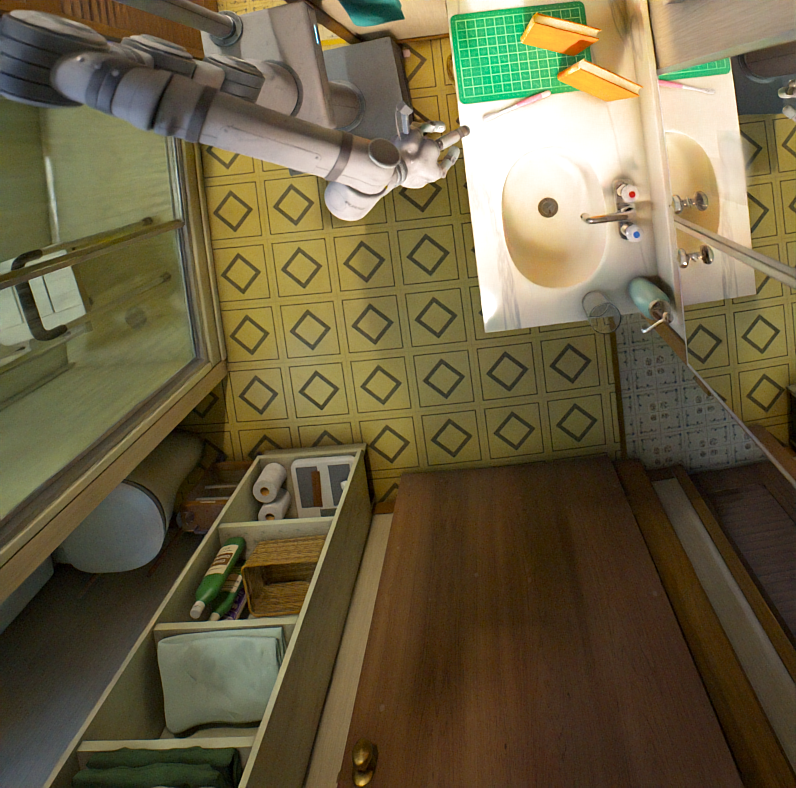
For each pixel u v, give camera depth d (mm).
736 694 1015
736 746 919
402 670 1117
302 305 1893
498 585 1340
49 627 1398
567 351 1889
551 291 1082
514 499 1682
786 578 1369
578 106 1092
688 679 1037
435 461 1878
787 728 978
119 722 971
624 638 1151
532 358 1888
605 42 1095
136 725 1012
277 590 1421
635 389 1885
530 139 1090
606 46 1095
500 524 1571
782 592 1323
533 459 1878
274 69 918
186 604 1256
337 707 1139
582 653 1125
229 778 839
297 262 1898
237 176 1906
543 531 1525
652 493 1677
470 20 1093
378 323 1892
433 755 935
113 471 1237
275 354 1889
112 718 956
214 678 1089
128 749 851
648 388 1885
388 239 1900
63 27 440
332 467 1757
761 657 1135
